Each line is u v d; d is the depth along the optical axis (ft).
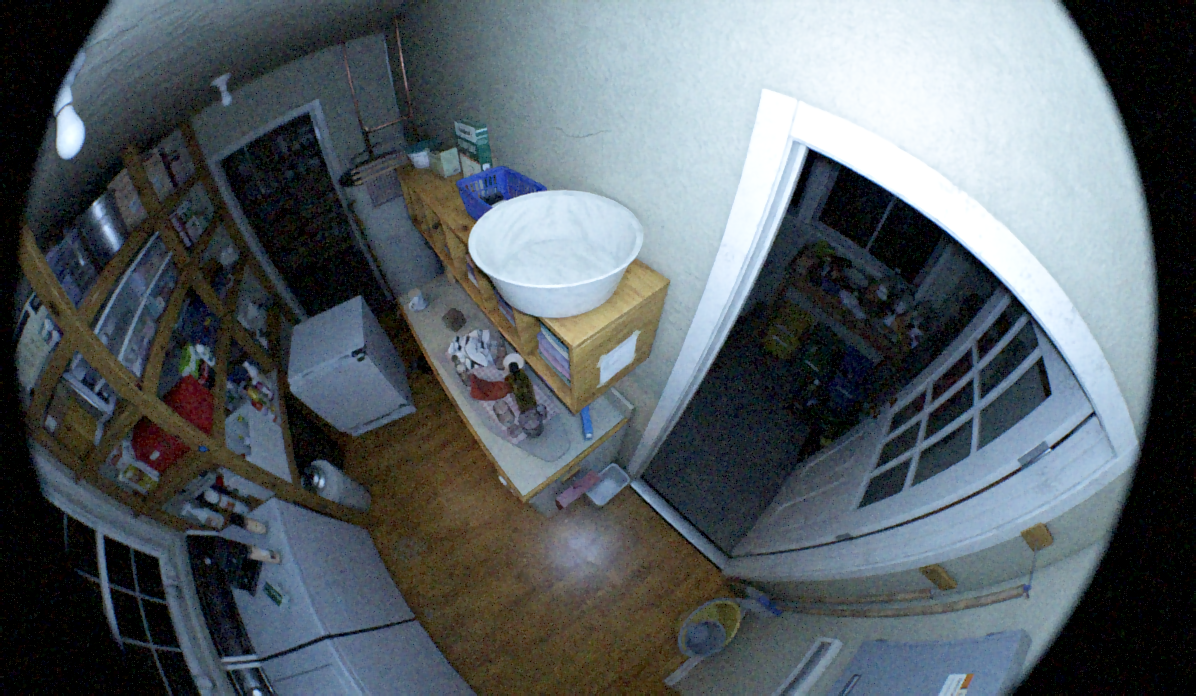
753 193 1.463
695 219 1.909
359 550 4.066
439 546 5.062
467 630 3.903
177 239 2.153
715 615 4.118
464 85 3.178
